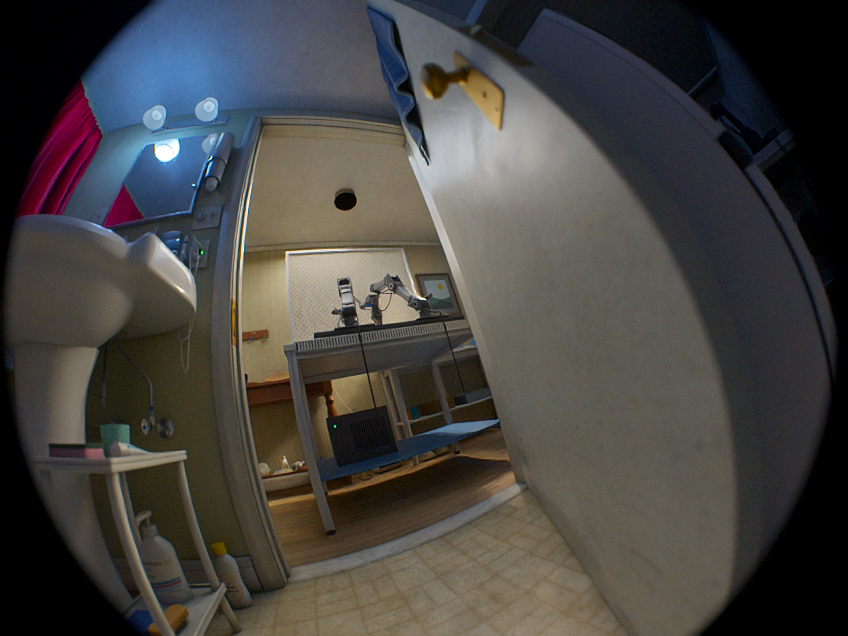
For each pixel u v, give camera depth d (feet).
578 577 1.002
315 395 5.825
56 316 0.601
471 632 0.837
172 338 1.896
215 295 2.177
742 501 0.192
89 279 0.759
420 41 1.156
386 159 5.807
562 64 0.914
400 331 3.885
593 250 0.605
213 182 2.426
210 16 1.503
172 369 1.807
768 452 0.363
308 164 5.243
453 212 2.596
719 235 0.556
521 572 1.276
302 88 3.476
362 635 0.903
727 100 2.332
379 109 4.432
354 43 2.935
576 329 0.838
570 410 1.049
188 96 2.555
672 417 0.411
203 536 1.365
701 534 0.265
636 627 0.389
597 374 0.753
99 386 1.362
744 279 0.492
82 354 0.859
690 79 3.187
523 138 0.720
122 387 1.498
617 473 0.679
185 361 1.891
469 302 3.655
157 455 0.911
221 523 1.494
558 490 1.434
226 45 2.103
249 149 3.002
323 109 4.050
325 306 6.098
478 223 1.761
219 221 2.485
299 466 4.918
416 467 5.468
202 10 1.337
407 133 4.126
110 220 1.774
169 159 2.371
